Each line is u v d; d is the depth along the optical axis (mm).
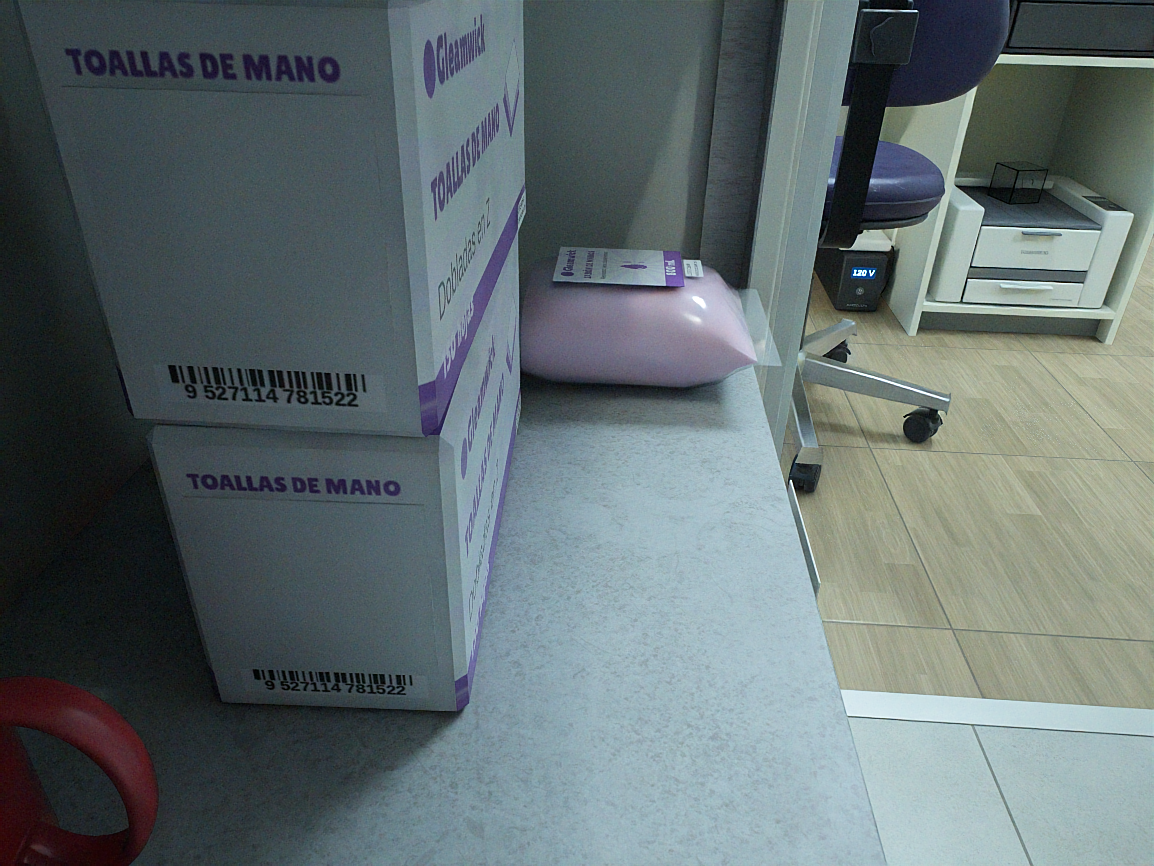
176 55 200
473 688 325
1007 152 2170
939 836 843
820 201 680
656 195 645
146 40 198
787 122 601
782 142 608
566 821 277
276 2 193
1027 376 1743
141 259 225
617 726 311
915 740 944
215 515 267
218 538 271
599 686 327
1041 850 832
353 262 222
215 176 213
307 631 291
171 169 213
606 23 587
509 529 412
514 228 406
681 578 383
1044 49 1602
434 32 221
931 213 1807
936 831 848
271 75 200
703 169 633
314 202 214
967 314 1923
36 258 393
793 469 1339
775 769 296
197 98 203
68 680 324
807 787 290
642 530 413
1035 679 1025
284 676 304
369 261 221
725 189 623
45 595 365
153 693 320
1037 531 1284
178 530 271
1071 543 1260
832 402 1628
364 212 215
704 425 503
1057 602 1146
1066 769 914
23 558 395
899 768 911
